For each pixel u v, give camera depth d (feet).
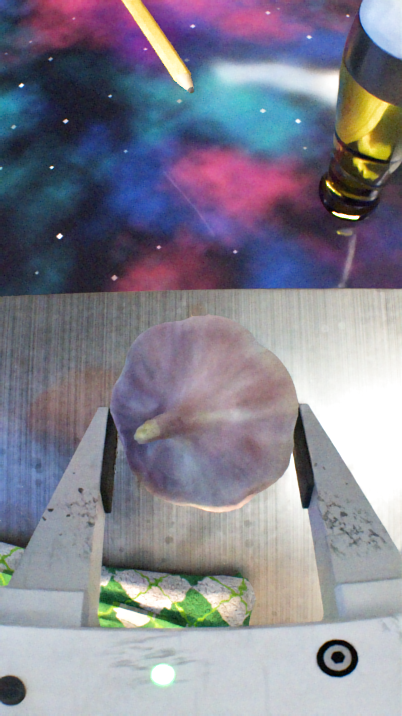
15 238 1.022
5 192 1.041
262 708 0.310
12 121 1.072
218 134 1.041
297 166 1.021
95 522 0.493
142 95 1.066
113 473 0.579
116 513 0.929
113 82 1.076
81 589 0.436
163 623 0.813
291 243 0.994
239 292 0.987
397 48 0.540
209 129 1.044
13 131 1.067
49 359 0.982
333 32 1.080
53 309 0.998
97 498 0.511
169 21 1.102
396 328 0.963
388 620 0.352
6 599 0.416
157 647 0.342
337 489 0.517
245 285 0.983
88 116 1.063
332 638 0.345
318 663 0.331
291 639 0.346
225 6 1.104
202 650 0.341
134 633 0.350
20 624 0.354
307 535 0.908
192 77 1.069
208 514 0.922
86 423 0.958
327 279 0.979
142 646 0.343
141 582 0.828
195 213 1.012
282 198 1.010
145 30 1.072
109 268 1.001
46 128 1.063
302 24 1.087
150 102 1.062
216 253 0.996
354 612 0.410
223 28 1.092
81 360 0.978
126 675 0.327
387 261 0.980
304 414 0.596
